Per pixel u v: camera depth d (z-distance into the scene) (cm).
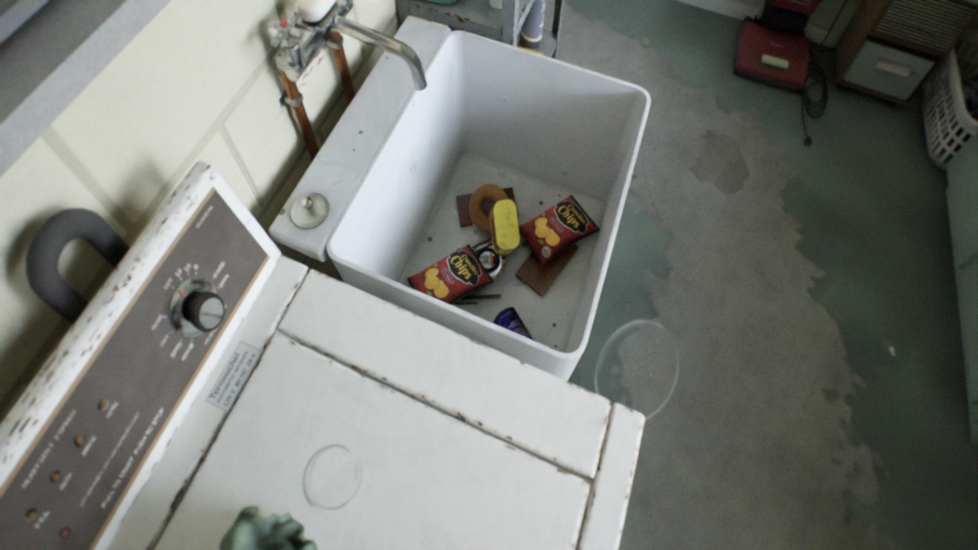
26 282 56.5
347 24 82.9
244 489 61.5
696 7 255.2
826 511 146.5
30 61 51.2
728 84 229.3
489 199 123.5
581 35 243.9
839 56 228.9
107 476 57.0
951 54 202.8
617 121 110.2
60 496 52.6
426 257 120.7
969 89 209.6
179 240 61.3
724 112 221.1
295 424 65.3
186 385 65.1
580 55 237.2
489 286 117.2
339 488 61.7
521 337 77.6
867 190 201.9
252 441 64.2
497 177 132.0
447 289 111.1
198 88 72.9
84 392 53.5
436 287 111.5
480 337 83.2
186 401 65.4
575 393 67.9
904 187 202.9
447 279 112.4
